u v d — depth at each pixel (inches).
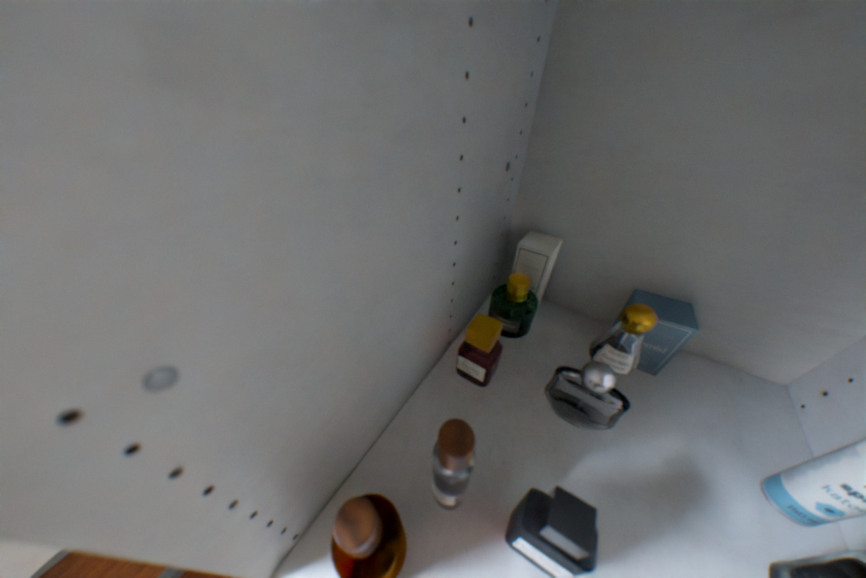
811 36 9.70
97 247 3.55
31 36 2.69
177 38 3.48
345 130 5.95
